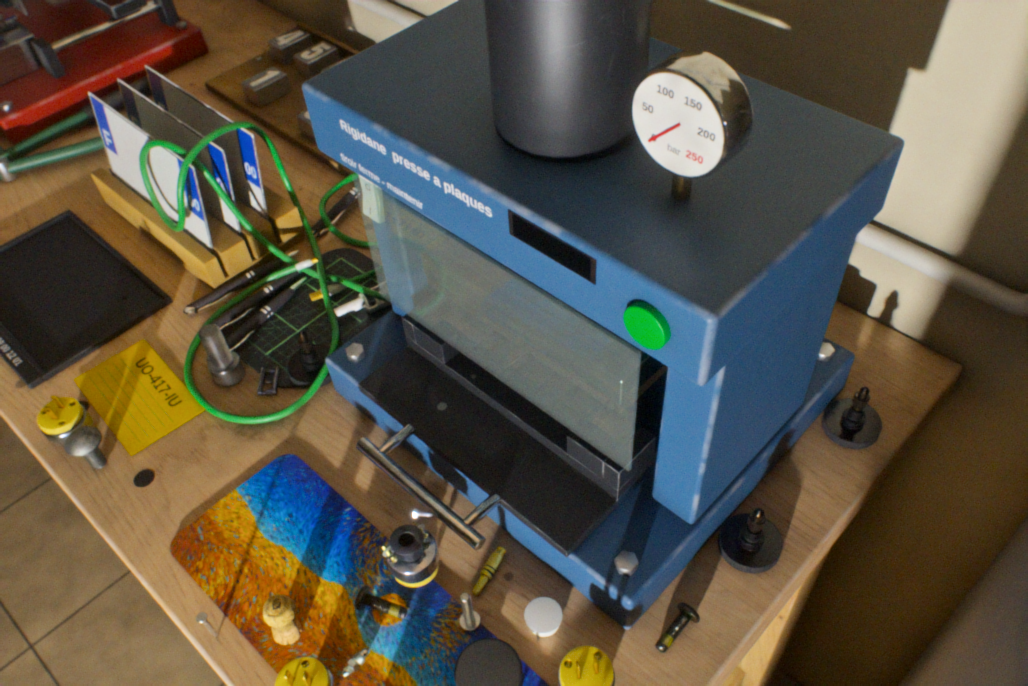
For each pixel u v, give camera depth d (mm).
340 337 876
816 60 744
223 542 728
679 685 635
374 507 747
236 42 1282
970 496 917
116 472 783
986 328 782
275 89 1145
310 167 1071
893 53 693
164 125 933
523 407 715
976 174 703
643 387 639
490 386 731
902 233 786
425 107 595
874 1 679
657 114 478
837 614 1234
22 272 963
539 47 490
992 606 547
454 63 630
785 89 783
